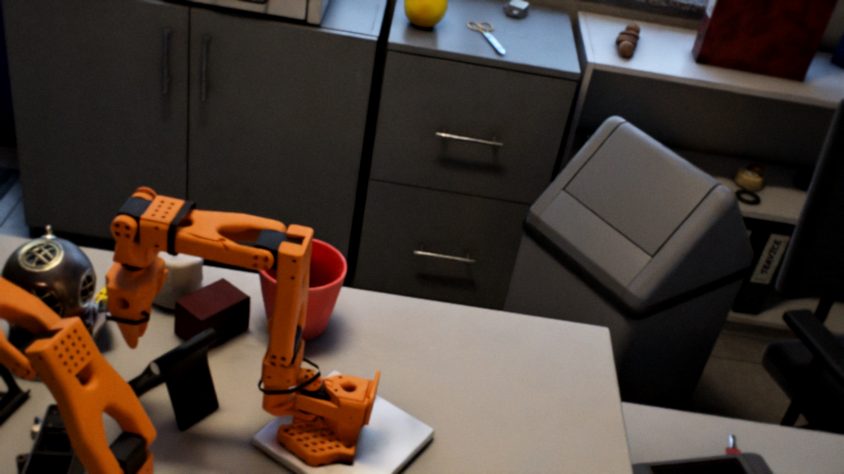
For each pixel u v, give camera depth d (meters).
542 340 1.275
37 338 0.814
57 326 0.808
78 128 2.468
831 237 1.966
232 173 2.523
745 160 2.855
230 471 1.018
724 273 1.991
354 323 1.244
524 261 2.101
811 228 1.946
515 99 2.356
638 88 2.755
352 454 1.025
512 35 2.431
